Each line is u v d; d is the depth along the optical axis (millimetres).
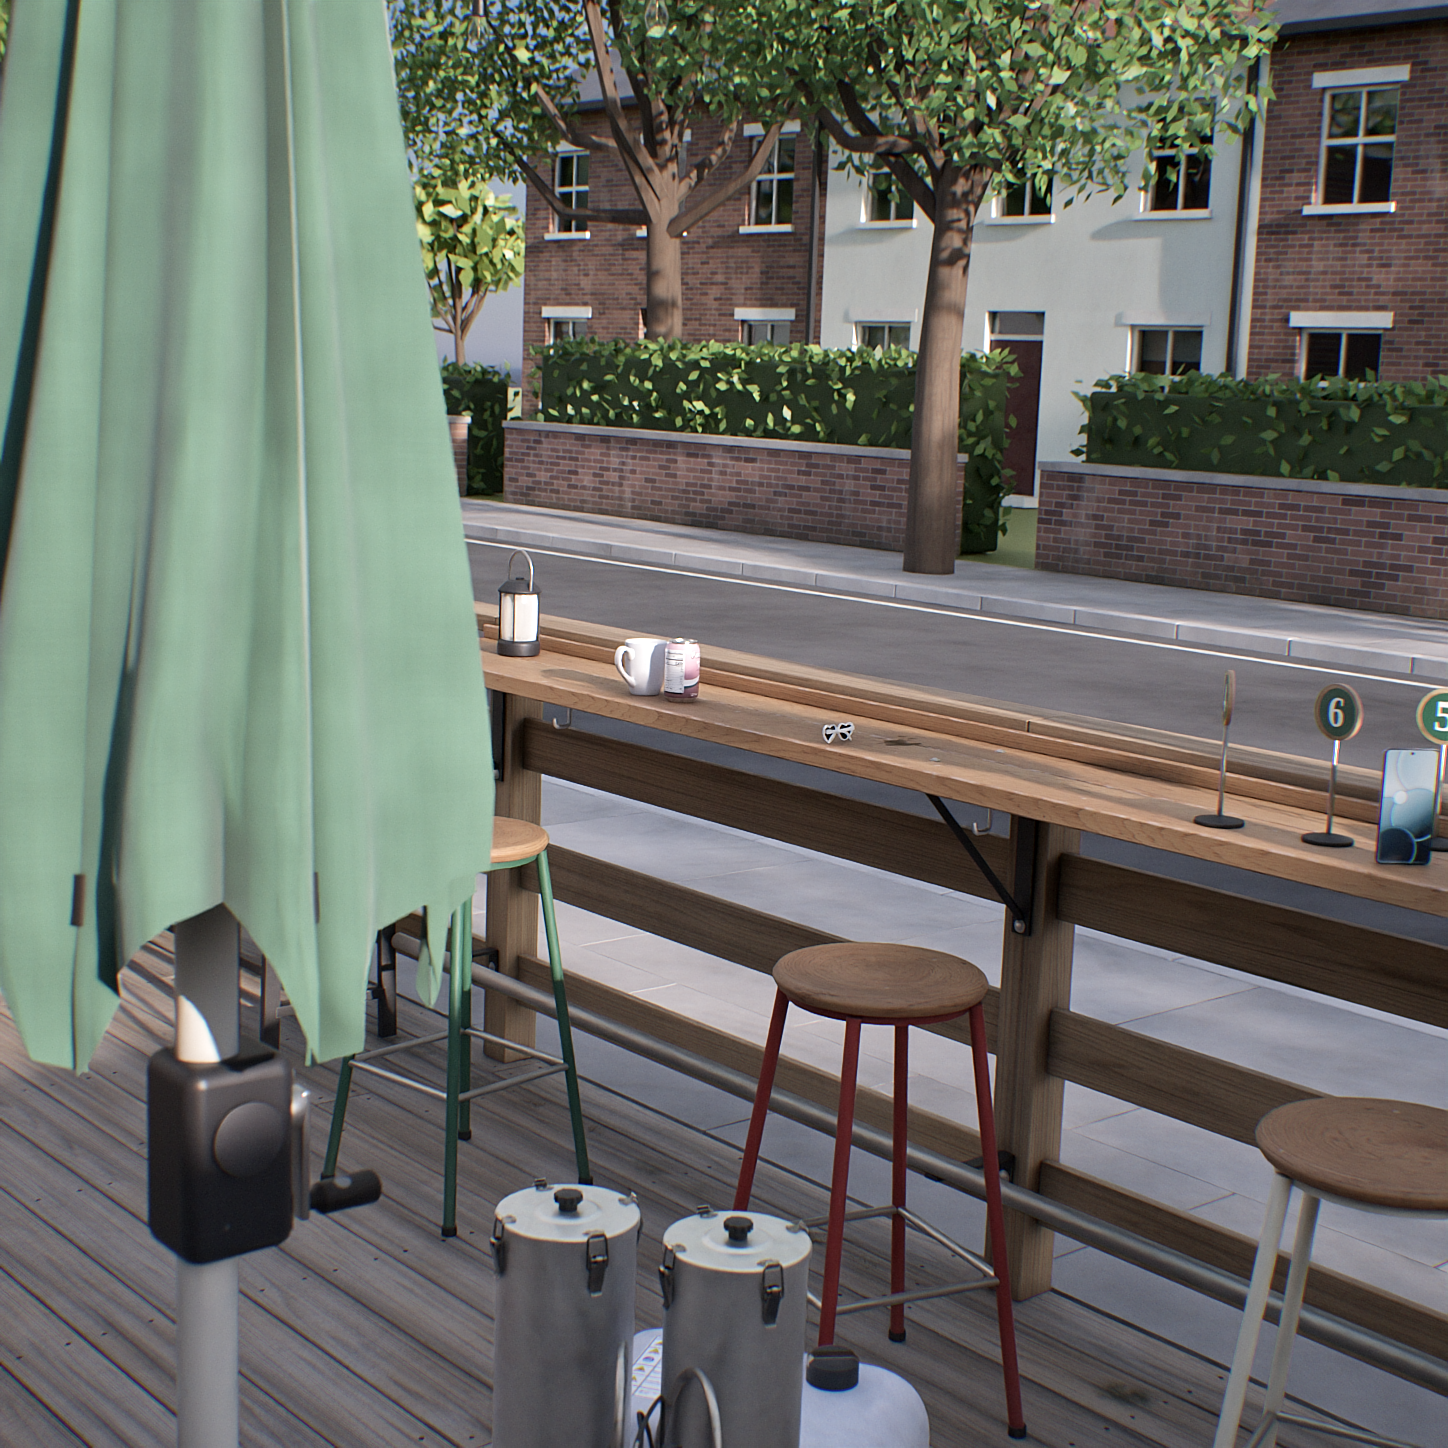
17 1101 4680
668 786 4549
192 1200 1643
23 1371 3458
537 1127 4640
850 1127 3191
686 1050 4217
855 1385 2730
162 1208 1674
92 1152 4402
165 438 1436
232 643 1484
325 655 1513
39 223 1480
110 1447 3230
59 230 1443
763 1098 3414
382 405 1546
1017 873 3759
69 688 1481
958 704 3842
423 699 1579
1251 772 3354
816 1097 4270
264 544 1481
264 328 1476
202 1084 1631
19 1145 4427
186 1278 1683
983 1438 3357
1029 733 3681
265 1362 3520
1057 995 3790
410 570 1566
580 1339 2285
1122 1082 3671
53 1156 4378
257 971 5343
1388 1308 3306
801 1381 2286
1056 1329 3751
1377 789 3186
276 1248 3966
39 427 1453
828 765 3640
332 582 1507
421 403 1552
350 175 1518
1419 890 2802
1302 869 2936
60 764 1484
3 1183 4225
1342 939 3316
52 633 1472
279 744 1475
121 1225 4045
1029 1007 3774
